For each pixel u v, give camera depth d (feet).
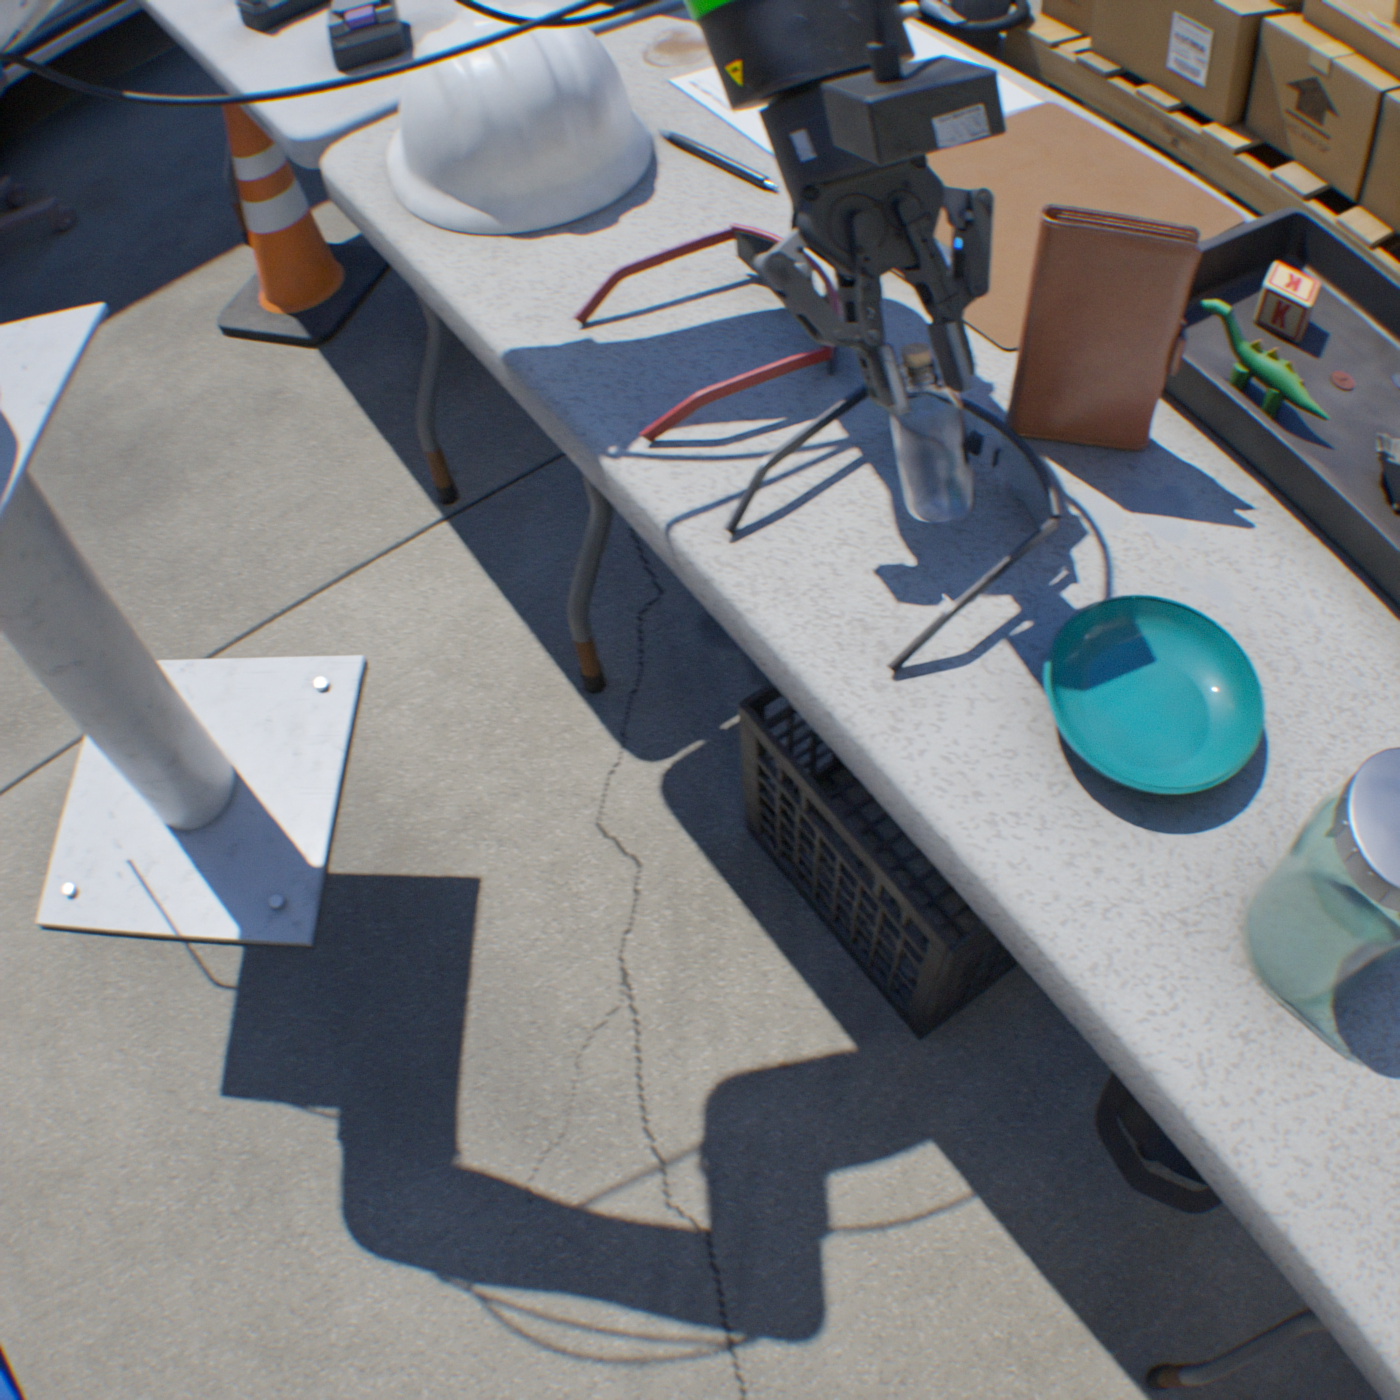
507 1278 3.776
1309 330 2.547
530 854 4.650
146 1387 3.510
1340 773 1.932
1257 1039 1.696
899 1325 3.608
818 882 4.242
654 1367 3.584
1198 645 2.041
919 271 1.888
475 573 5.422
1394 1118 1.589
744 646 2.289
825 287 2.483
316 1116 4.117
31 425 2.899
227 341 6.540
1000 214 2.813
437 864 4.650
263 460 5.946
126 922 4.531
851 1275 3.718
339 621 5.330
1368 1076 1.635
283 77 3.599
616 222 2.882
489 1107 4.116
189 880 4.622
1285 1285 3.494
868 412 2.454
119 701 3.982
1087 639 2.064
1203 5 6.022
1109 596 2.166
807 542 2.274
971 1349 3.536
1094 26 6.993
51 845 4.790
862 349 1.908
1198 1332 3.456
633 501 2.392
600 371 2.572
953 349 1.932
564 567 5.405
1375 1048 1.659
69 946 4.523
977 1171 3.878
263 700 5.076
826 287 2.479
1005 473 2.342
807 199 1.800
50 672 3.719
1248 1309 3.470
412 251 2.890
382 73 1.747
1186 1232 3.668
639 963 4.384
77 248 7.426
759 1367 3.564
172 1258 3.811
